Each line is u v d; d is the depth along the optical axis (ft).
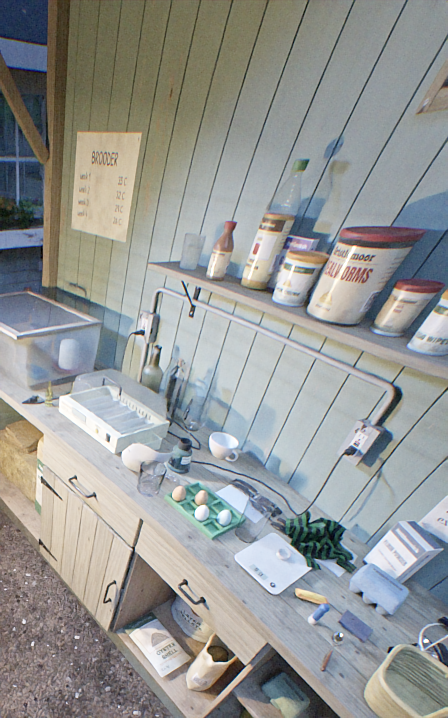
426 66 2.572
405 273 2.873
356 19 2.737
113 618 6.285
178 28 3.530
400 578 3.449
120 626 6.098
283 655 3.249
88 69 4.331
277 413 4.269
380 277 2.696
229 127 3.436
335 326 2.970
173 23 3.551
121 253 5.006
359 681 2.985
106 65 4.151
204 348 4.688
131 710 5.770
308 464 4.215
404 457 3.343
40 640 6.434
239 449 4.965
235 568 3.693
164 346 5.204
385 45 2.681
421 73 2.590
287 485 4.542
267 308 3.268
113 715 5.722
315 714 4.096
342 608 3.439
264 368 4.147
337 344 3.416
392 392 3.170
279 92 3.107
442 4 2.490
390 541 3.449
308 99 2.991
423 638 3.249
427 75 2.576
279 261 3.392
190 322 4.669
